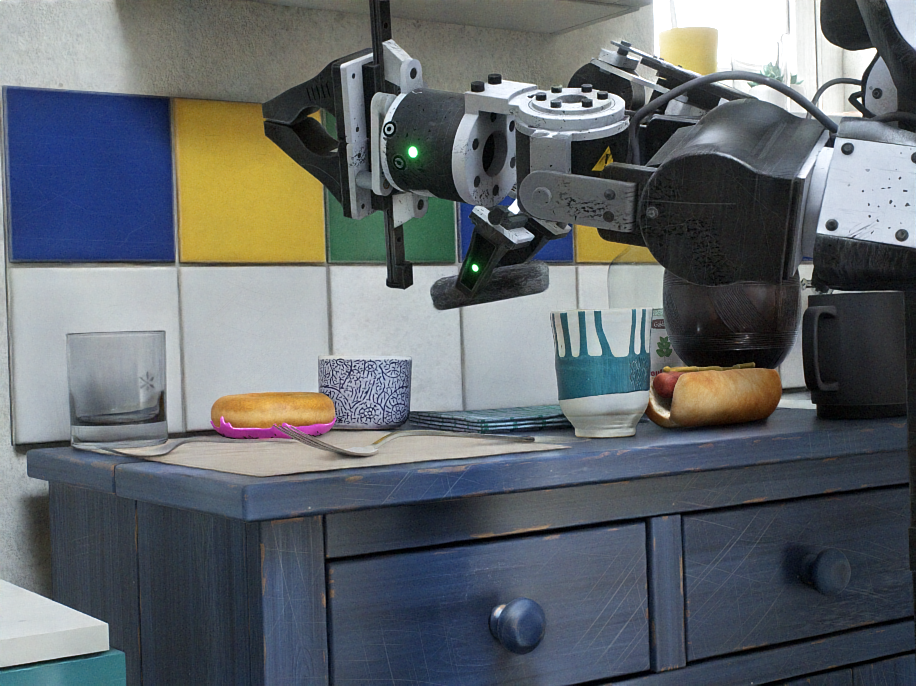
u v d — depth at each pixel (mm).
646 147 745
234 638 919
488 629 979
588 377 1109
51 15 1253
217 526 935
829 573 1121
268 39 1368
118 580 1085
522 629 955
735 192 652
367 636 927
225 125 1331
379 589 932
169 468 987
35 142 1233
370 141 781
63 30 1259
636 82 1126
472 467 950
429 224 1454
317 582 905
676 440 1078
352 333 1403
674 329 1337
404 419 1283
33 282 1230
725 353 1309
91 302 1258
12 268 1221
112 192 1270
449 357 1466
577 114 695
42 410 1233
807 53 2138
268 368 1352
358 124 773
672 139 711
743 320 1296
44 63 1249
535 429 1225
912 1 653
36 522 1240
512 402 1509
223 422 1185
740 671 1107
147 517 1034
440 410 1459
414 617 947
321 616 906
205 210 1319
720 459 1075
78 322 1251
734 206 655
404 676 942
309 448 1093
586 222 687
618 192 674
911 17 652
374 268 1418
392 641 937
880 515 1201
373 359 1257
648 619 1060
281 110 810
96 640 776
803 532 1151
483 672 977
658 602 1062
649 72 1634
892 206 636
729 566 1105
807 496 1171
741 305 1295
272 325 1355
